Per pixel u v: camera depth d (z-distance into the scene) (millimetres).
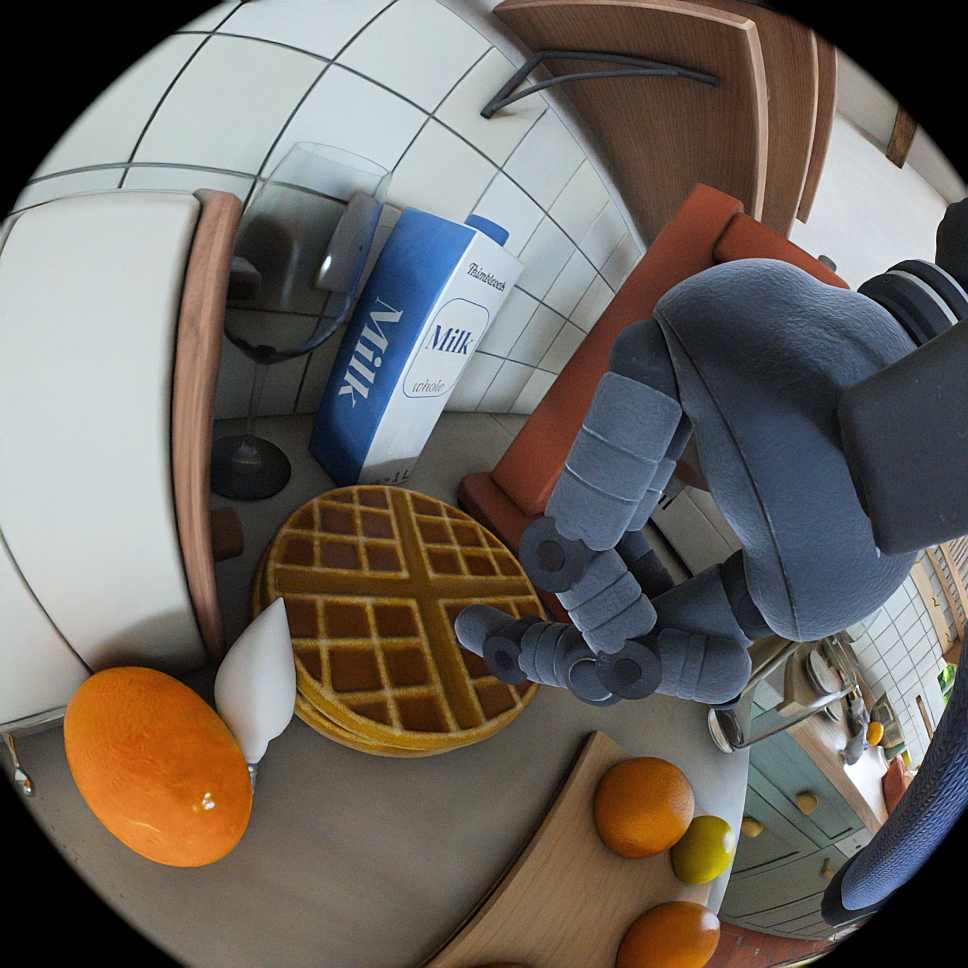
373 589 177
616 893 96
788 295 53
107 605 52
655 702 258
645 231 472
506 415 621
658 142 203
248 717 87
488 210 273
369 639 149
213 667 120
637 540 120
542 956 56
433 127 167
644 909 85
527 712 200
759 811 392
